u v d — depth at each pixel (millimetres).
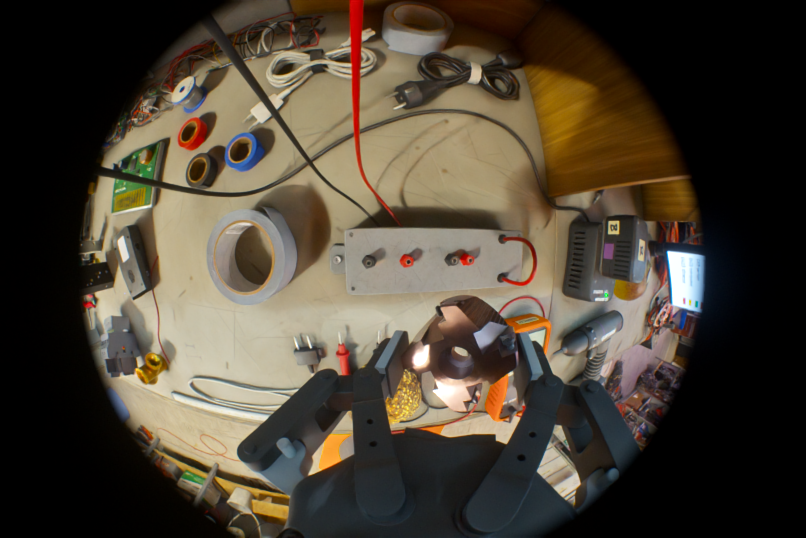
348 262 230
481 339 94
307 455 57
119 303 220
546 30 165
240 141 221
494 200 283
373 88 245
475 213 282
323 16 203
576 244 288
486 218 284
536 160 284
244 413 267
